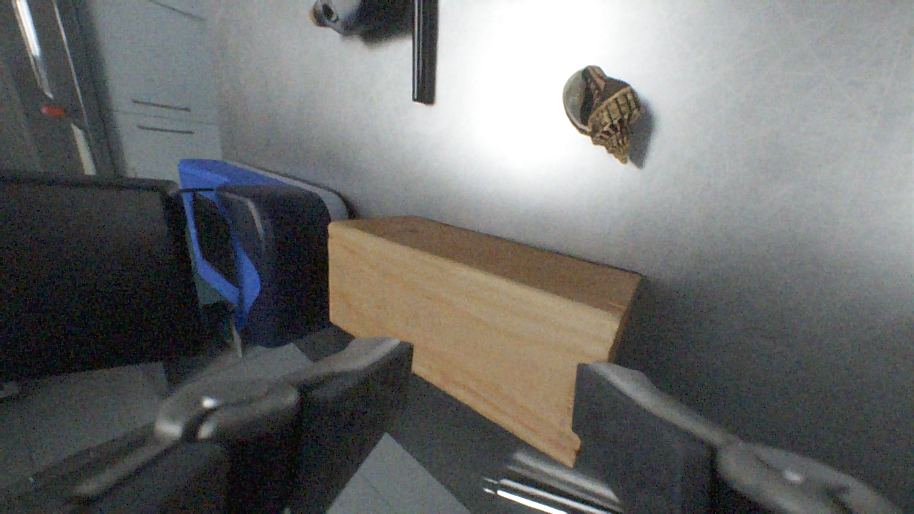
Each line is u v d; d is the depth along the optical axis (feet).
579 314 0.439
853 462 0.523
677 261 0.601
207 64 4.316
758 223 0.523
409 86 0.870
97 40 3.517
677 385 0.651
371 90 0.955
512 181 0.758
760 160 0.504
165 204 0.849
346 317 0.781
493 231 0.821
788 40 0.459
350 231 0.706
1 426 4.626
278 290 0.987
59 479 3.740
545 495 0.874
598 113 0.536
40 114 4.556
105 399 5.310
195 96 4.348
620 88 0.519
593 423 0.186
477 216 0.839
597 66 0.548
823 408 0.529
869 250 0.460
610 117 0.527
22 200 0.729
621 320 0.442
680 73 0.536
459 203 0.863
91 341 0.889
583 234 0.691
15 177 0.732
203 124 4.535
